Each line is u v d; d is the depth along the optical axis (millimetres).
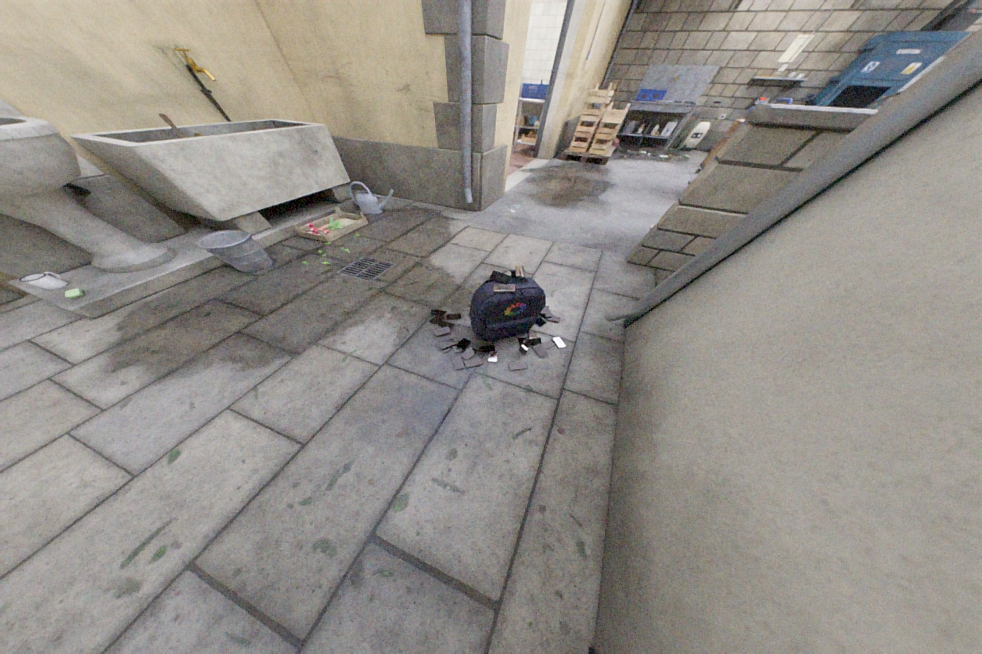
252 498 685
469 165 1826
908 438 279
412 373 993
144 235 1421
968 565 217
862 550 271
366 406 887
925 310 314
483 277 1494
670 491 534
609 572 582
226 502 677
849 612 260
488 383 973
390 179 2248
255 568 590
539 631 537
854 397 336
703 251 729
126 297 1193
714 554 400
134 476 712
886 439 293
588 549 635
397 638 524
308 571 589
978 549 216
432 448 795
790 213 591
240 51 1495
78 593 552
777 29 3619
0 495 670
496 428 848
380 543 629
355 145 2062
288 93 1785
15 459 731
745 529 378
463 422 859
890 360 321
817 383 382
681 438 575
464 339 1110
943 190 354
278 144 1461
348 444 794
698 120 4585
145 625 524
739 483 416
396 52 1441
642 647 434
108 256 1202
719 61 4043
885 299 355
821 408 363
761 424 429
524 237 1900
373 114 1805
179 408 857
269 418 844
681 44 4026
